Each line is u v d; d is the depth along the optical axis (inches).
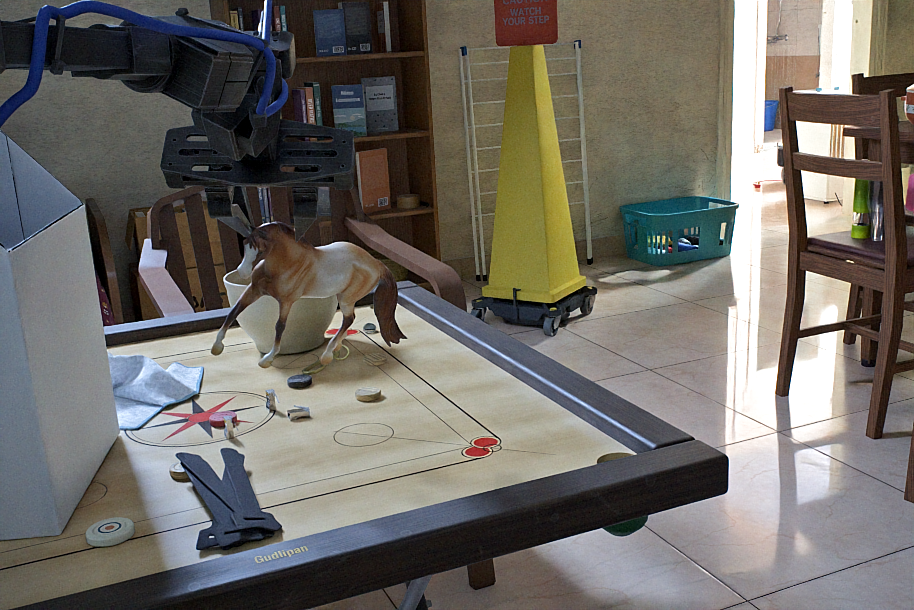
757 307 150.68
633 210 189.50
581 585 77.24
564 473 34.89
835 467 95.21
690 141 192.86
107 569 31.53
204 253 82.24
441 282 72.97
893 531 82.75
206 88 23.18
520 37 140.84
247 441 41.31
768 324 141.83
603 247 189.70
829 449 99.29
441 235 175.71
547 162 142.33
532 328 146.27
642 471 34.71
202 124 28.32
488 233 179.43
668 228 177.88
